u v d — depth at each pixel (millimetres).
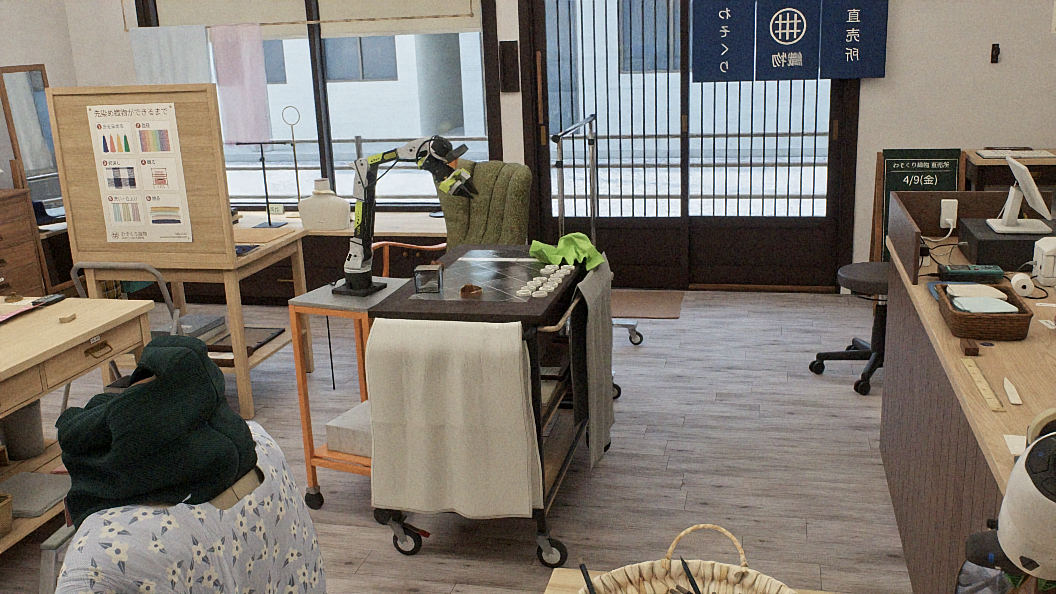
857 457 3922
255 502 1299
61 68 6866
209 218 4304
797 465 3875
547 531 3197
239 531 1254
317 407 4680
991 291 2581
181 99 4187
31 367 3186
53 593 1899
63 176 4408
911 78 5761
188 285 6491
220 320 5078
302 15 6563
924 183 5597
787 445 4057
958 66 5687
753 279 6338
